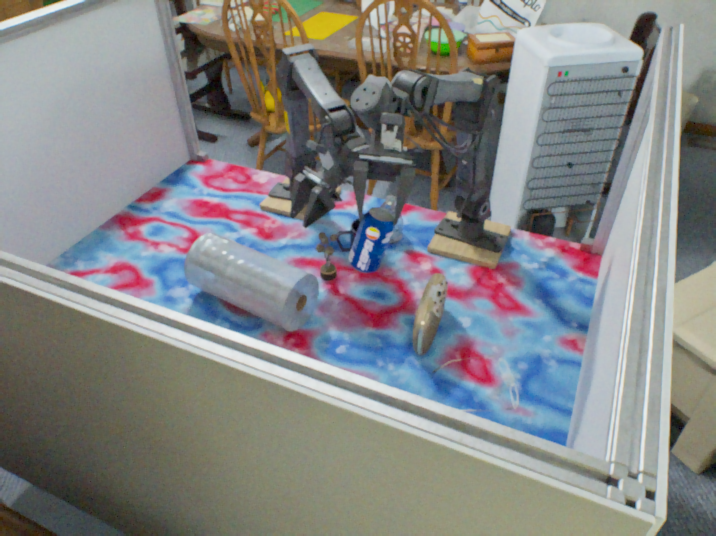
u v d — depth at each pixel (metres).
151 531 0.878
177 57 1.715
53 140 1.425
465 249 1.492
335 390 0.449
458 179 1.391
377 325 1.308
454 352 1.240
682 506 1.757
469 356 1.231
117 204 1.680
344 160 1.273
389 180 1.068
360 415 0.432
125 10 1.526
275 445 0.522
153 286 1.430
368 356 1.236
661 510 0.369
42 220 1.456
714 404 1.675
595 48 2.141
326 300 1.377
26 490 1.594
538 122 2.283
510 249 1.517
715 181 3.208
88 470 0.825
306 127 1.529
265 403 0.483
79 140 1.497
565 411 1.116
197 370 0.499
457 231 1.537
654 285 0.539
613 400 0.462
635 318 0.504
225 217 1.660
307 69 1.350
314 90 1.319
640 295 0.527
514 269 1.453
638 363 0.473
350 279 1.435
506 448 0.408
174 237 1.589
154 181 1.800
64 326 0.562
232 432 0.544
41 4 4.530
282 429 0.498
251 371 0.466
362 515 0.533
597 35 2.292
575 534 0.406
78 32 1.411
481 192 1.404
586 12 3.513
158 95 1.719
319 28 3.068
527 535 0.433
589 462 0.397
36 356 0.642
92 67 1.476
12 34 1.231
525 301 1.360
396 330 1.295
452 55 2.332
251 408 0.499
